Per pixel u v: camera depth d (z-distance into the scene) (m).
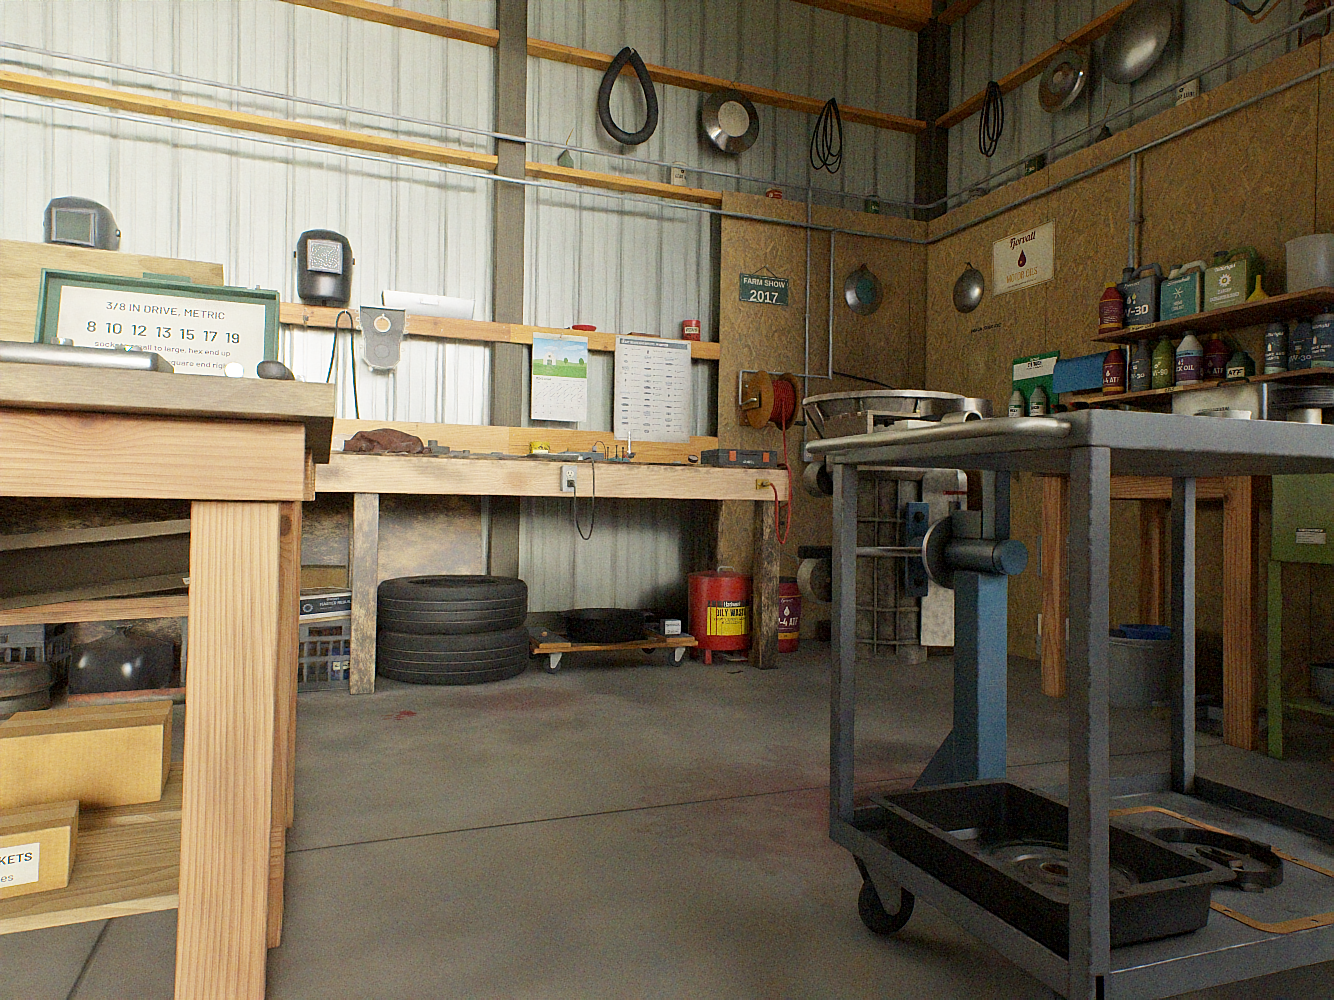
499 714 3.023
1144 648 3.247
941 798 1.536
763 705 3.224
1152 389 3.460
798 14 5.006
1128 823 1.645
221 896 0.978
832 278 4.849
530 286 4.439
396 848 1.852
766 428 4.763
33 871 1.155
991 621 1.873
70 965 1.393
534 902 1.611
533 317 4.456
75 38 3.740
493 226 4.351
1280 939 1.143
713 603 4.025
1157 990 1.066
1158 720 3.129
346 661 3.541
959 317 4.881
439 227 4.281
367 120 4.155
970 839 1.535
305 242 3.813
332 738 2.696
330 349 4.088
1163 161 3.728
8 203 3.650
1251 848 1.501
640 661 4.085
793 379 4.528
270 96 3.866
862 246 4.993
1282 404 1.311
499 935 1.488
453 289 4.293
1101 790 1.038
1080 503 1.049
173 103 3.778
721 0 4.830
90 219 3.504
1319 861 1.496
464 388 4.309
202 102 3.907
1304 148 3.206
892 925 1.508
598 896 1.638
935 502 2.152
